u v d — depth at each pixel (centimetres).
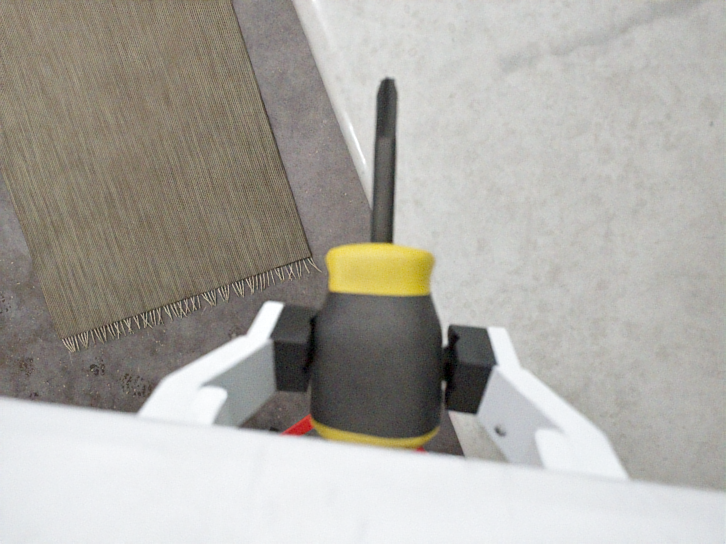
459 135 19.3
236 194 106.8
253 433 6.0
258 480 5.2
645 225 18.7
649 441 19.2
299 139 105.1
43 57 109.4
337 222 105.3
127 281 110.8
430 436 8.8
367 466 5.5
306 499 5.0
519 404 8.2
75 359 114.0
